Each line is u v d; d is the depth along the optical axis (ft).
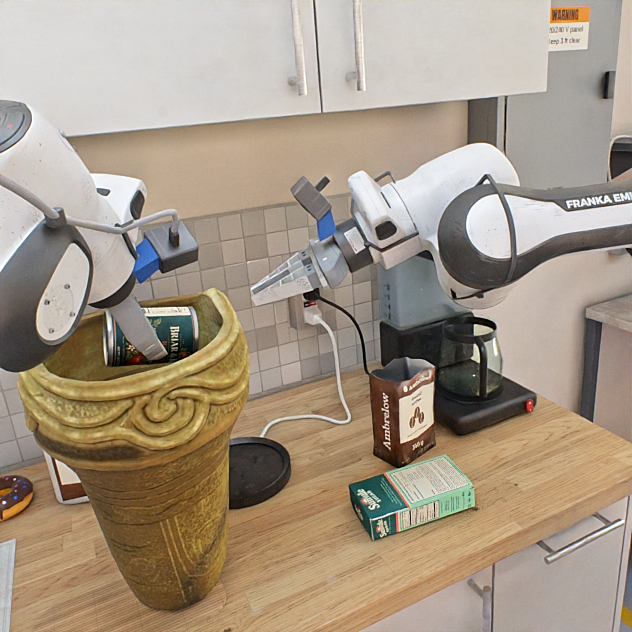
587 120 4.420
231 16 2.421
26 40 2.130
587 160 4.533
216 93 2.478
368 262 2.156
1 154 1.168
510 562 2.927
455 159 2.065
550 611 3.216
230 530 2.835
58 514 3.066
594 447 3.227
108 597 2.478
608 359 5.891
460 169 2.038
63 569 2.678
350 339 4.399
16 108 1.240
